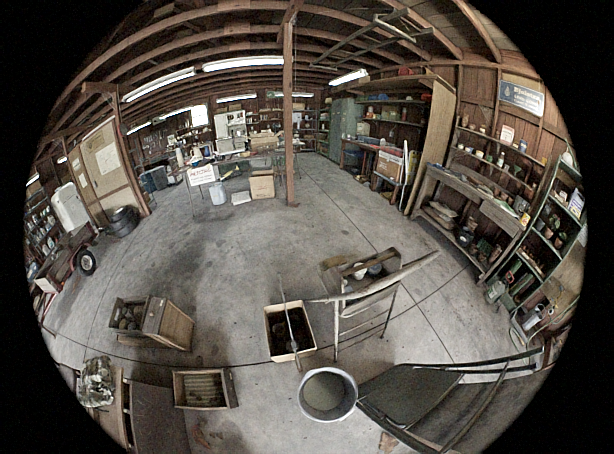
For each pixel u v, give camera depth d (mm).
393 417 263
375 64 1919
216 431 358
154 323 549
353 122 3219
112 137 1081
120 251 1407
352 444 345
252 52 2594
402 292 1170
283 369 754
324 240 1705
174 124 3641
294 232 1807
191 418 377
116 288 958
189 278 1245
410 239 1717
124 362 465
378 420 272
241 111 4079
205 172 1728
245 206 2286
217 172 3885
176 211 2245
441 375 352
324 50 1658
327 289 730
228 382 594
